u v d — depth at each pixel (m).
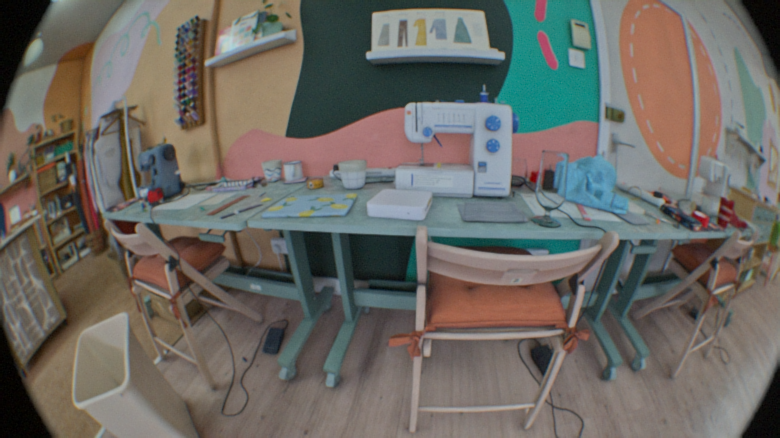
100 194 0.988
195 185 1.169
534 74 0.912
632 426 0.444
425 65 0.978
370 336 1.174
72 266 1.290
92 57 0.969
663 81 0.721
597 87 0.861
